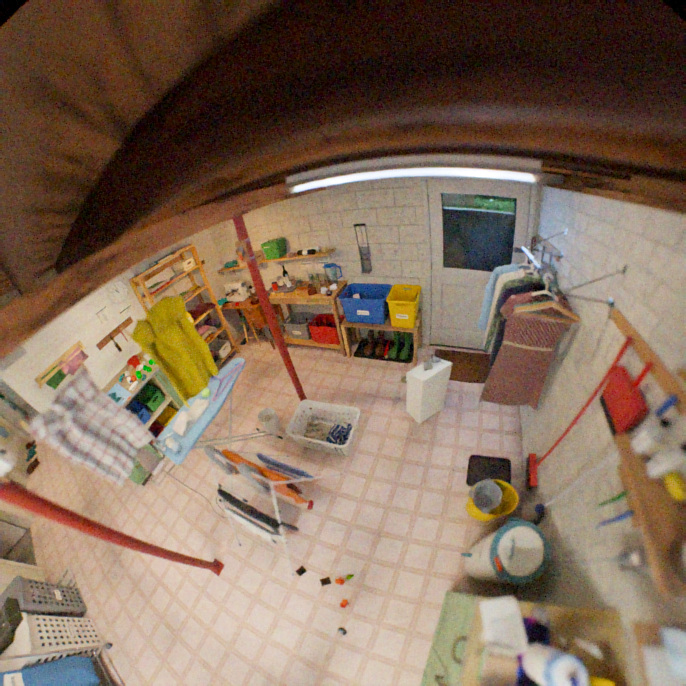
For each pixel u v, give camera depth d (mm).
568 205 1055
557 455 1136
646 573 306
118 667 665
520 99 166
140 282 2020
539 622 425
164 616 1010
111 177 453
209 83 248
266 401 2806
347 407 2220
